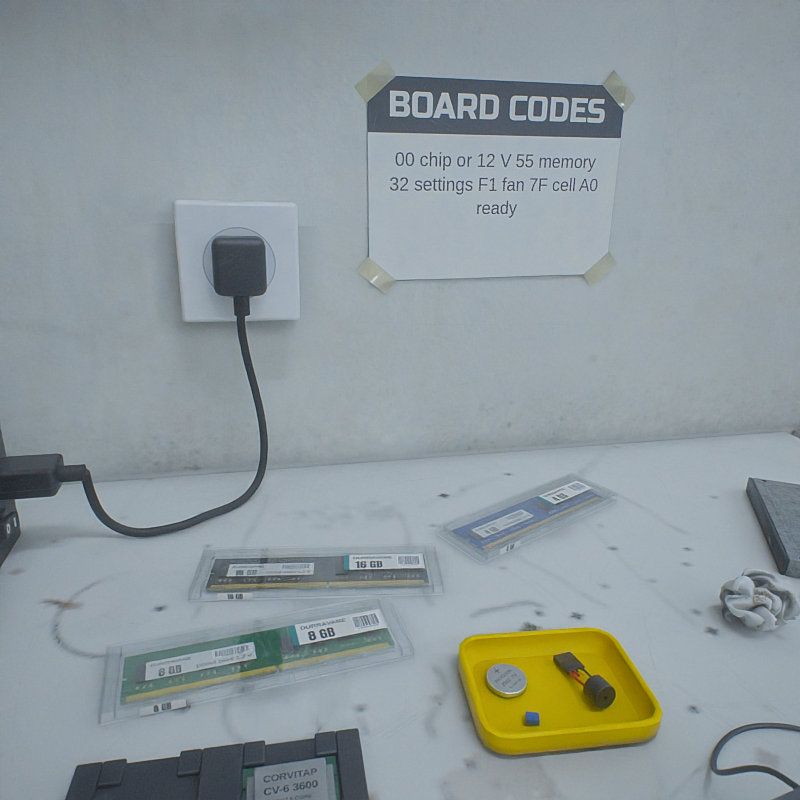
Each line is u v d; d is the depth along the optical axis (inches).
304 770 10.11
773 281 23.64
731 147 21.44
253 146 17.86
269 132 17.84
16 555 15.93
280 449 21.06
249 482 20.13
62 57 16.12
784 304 24.11
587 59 19.32
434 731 11.27
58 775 10.20
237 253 16.74
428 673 12.59
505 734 10.59
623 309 22.48
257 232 17.60
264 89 17.46
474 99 18.82
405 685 12.27
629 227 21.49
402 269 19.98
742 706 12.05
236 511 18.38
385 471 21.22
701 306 23.23
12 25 15.66
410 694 12.06
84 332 18.39
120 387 19.15
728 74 20.57
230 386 19.96
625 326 22.73
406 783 10.28
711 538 17.84
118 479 20.06
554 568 16.18
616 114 20.02
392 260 19.81
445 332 21.12
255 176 18.13
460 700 11.96
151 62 16.62
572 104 19.58
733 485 21.10
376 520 18.16
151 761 10.37
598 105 19.79
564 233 20.91
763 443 24.73
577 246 21.17
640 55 19.67
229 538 17.00
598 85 19.58
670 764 10.78
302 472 20.94
